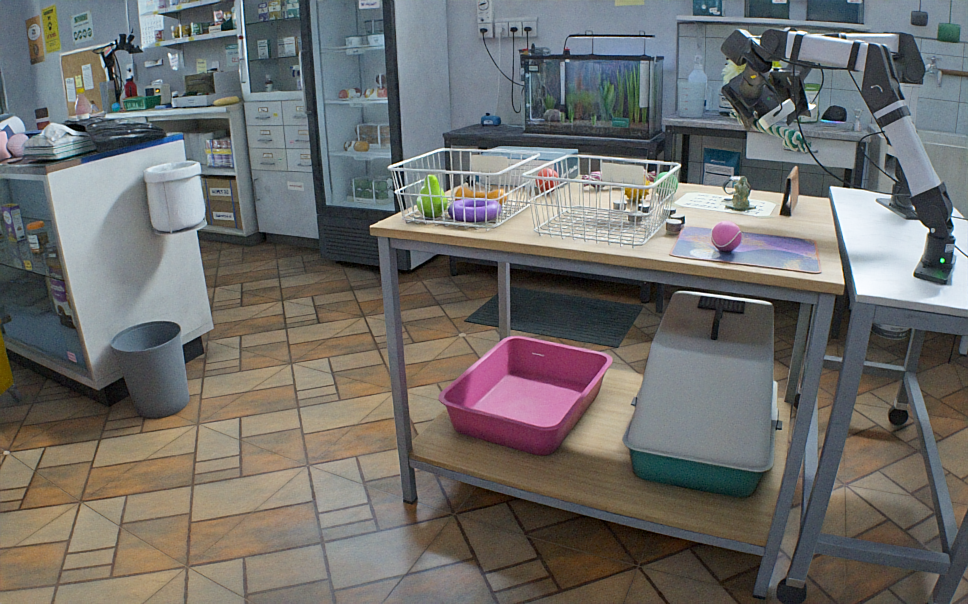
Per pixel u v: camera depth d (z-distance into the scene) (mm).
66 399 2298
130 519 1671
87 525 1634
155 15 4414
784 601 1328
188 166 2300
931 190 1106
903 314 1029
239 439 2065
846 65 1176
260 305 3159
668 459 1484
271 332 2856
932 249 1136
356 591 1456
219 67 4282
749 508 1419
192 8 4183
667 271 1206
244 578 1485
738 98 1429
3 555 1485
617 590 1431
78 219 2017
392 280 1527
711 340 1453
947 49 2387
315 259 3804
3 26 5079
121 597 1395
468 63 3472
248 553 1569
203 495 1787
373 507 1749
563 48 3212
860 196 1731
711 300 1659
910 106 1463
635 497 1492
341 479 1868
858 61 1149
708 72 2927
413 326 2874
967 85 2394
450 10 3409
